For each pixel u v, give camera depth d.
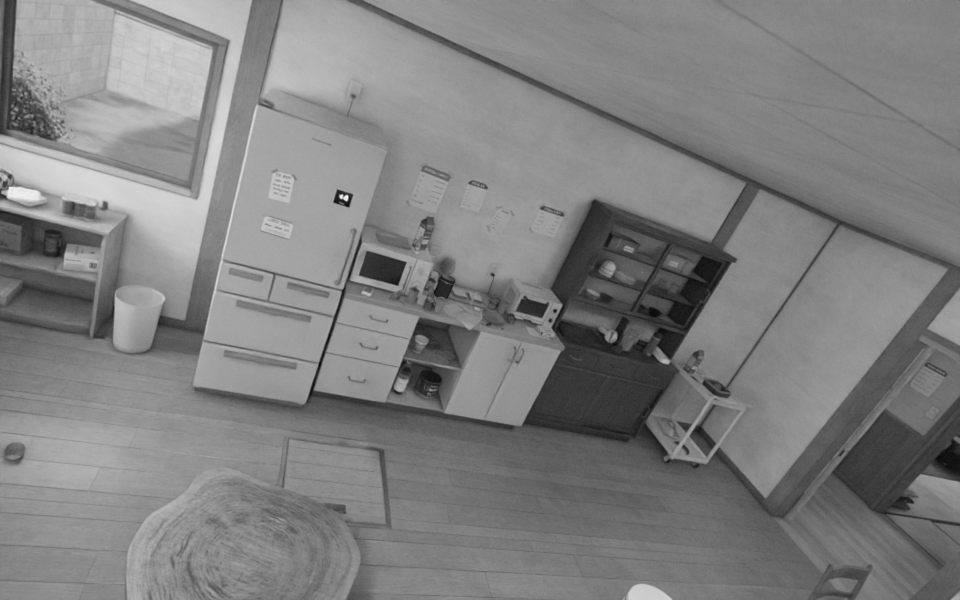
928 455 5.301
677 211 4.321
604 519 3.740
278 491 2.360
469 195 3.844
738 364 5.334
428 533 3.018
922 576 4.767
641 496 4.169
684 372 4.795
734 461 5.160
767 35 0.600
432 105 3.497
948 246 2.424
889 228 2.952
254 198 2.782
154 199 3.372
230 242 2.860
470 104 3.550
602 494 3.993
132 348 3.362
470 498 3.403
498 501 3.480
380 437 3.591
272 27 3.079
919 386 5.516
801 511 4.971
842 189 1.945
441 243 3.971
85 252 3.255
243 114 3.254
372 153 2.815
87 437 2.713
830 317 4.642
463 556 2.969
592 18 0.908
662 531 3.876
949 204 1.226
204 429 3.058
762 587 3.750
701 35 0.718
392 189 3.695
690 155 4.088
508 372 3.920
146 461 2.722
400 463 3.440
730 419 5.318
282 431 3.285
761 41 0.631
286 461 3.082
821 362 4.617
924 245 3.101
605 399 4.536
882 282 4.320
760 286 4.913
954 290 3.844
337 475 3.140
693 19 0.662
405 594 2.623
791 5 0.488
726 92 1.048
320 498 2.942
